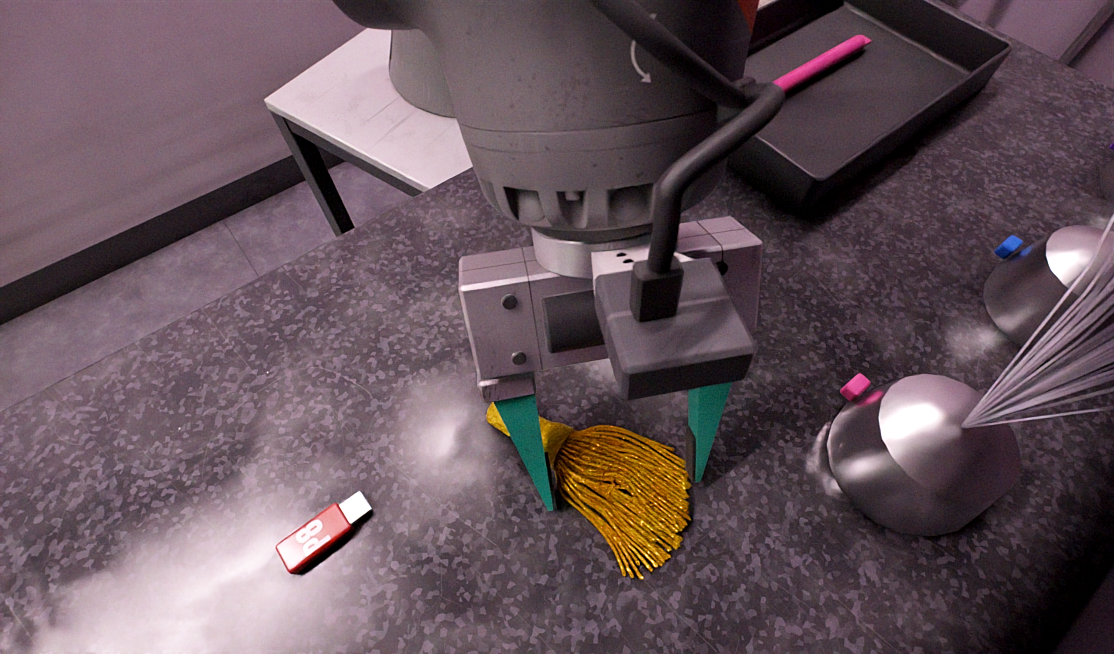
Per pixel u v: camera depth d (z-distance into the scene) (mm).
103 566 295
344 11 179
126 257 1477
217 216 1559
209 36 1247
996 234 419
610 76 158
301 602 288
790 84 482
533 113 168
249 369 355
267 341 365
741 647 280
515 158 180
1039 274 348
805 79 491
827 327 376
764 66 514
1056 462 330
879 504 297
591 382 353
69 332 1386
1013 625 286
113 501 312
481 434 335
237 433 333
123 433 332
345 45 832
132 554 298
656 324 152
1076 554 304
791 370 359
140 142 1307
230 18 1248
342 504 306
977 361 364
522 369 245
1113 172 435
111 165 1302
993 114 489
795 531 309
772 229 419
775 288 392
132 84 1218
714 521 311
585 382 353
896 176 449
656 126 169
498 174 190
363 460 326
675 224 126
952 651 280
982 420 258
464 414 341
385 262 399
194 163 1419
